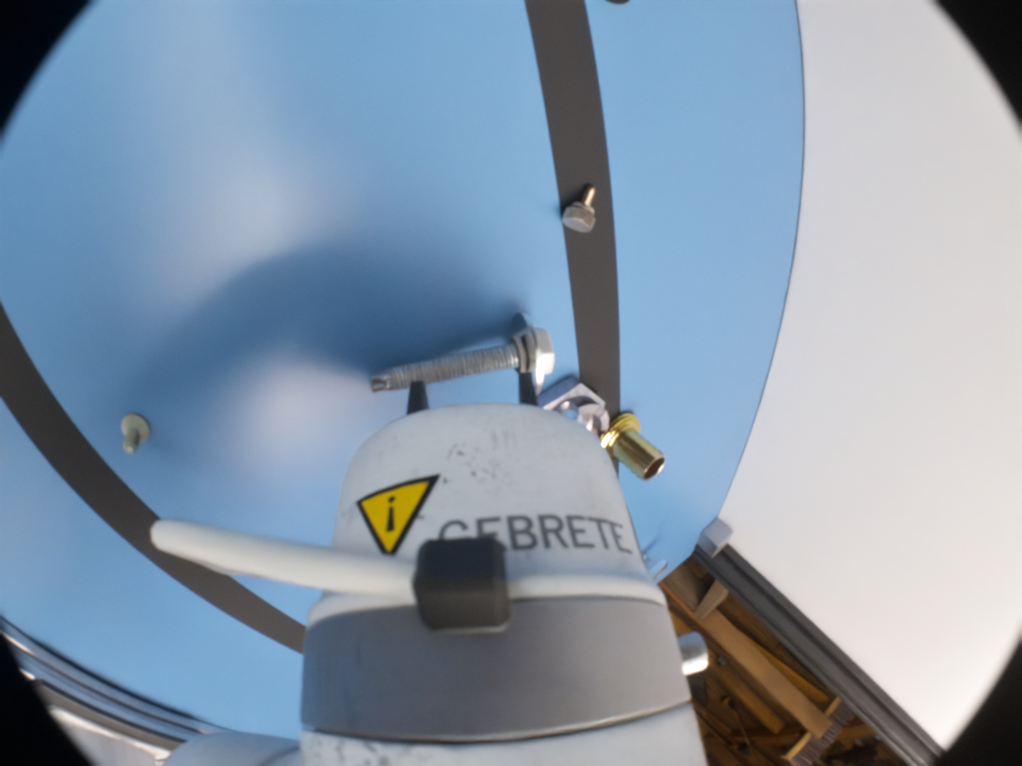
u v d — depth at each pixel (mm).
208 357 106
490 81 108
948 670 164
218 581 145
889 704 242
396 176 112
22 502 68
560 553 69
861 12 103
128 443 89
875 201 185
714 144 171
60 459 79
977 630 138
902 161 149
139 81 52
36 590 76
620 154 148
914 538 230
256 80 74
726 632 1048
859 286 230
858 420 273
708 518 507
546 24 103
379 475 86
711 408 314
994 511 139
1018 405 114
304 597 181
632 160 152
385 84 94
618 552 75
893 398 232
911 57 95
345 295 123
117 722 97
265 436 130
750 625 1995
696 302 227
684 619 2525
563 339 184
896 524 251
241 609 161
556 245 156
